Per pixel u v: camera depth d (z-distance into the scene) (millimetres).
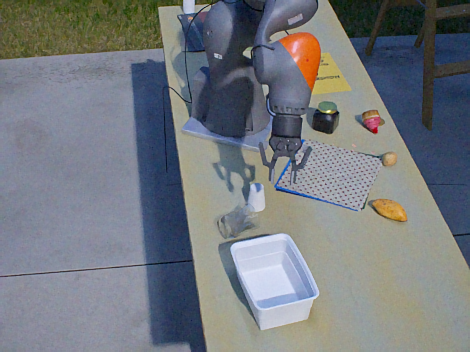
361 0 4954
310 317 1906
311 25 3119
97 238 3182
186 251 3133
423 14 4849
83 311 2867
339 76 2808
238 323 1887
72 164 3570
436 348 1831
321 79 2788
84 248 3134
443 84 4185
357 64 2880
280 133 1832
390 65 4332
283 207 2232
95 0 4889
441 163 3624
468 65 3795
